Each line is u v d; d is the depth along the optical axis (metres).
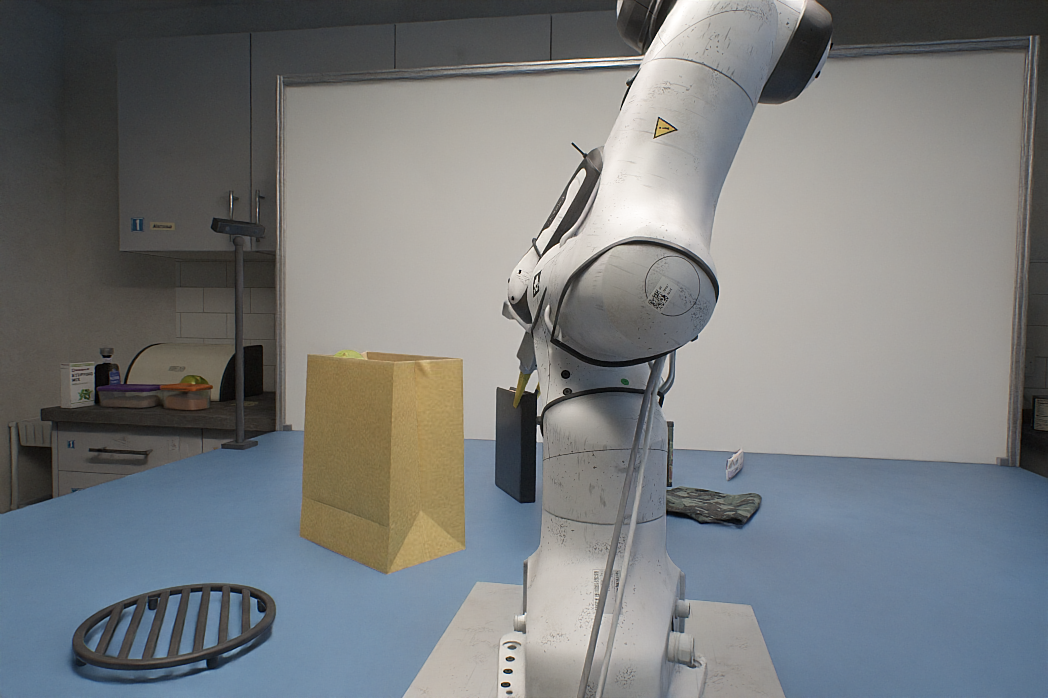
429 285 1.802
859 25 2.240
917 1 2.208
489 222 1.765
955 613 0.761
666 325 0.489
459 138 1.770
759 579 0.852
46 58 2.672
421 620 0.723
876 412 1.618
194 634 0.684
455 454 0.930
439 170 1.783
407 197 1.802
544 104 1.727
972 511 1.176
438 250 1.793
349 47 2.199
